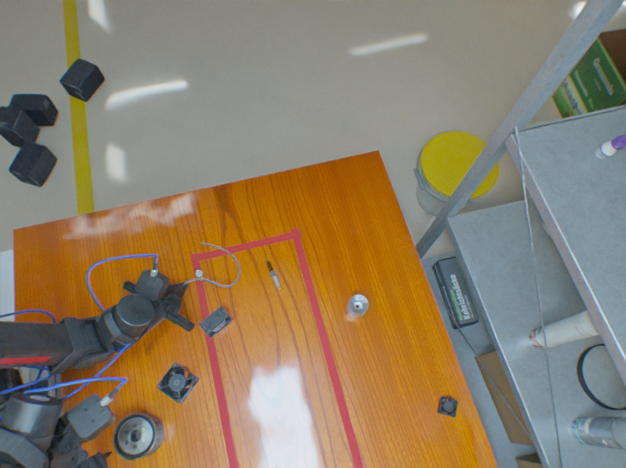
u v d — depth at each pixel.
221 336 0.926
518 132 0.873
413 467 0.836
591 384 1.079
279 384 0.890
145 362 0.905
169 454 0.842
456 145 1.647
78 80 1.950
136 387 0.887
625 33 1.742
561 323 0.985
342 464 0.837
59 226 1.017
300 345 0.920
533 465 1.256
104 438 0.852
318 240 1.007
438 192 1.610
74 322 0.697
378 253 0.996
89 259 0.987
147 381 0.891
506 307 1.150
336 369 0.902
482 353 1.478
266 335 0.927
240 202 1.042
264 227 1.019
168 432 0.856
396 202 1.045
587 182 0.832
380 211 1.036
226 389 0.886
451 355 0.913
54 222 1.021
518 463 1.343
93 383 0.889
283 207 1.038
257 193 1.052
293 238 1.009
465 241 1.218
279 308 0.948
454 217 1.245
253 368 0.902
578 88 1.878
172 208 1.036
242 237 1.009
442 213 1.263
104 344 0.735
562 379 1.083
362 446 0.849
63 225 1.018
